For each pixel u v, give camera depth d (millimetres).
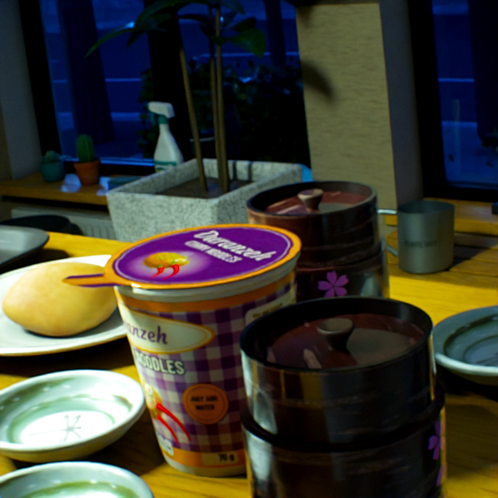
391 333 397
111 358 670
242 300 471
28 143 3553
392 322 408
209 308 468
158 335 481
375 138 2570
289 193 613
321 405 360
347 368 355
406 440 365
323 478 365
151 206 2471
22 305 700
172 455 515
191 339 475
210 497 489
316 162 2706
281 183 2540
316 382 357
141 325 485
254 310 476
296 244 504
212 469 505
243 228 541
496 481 469
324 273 551
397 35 2523
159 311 474
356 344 391
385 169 2581
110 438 523
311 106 2660
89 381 591
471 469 483
